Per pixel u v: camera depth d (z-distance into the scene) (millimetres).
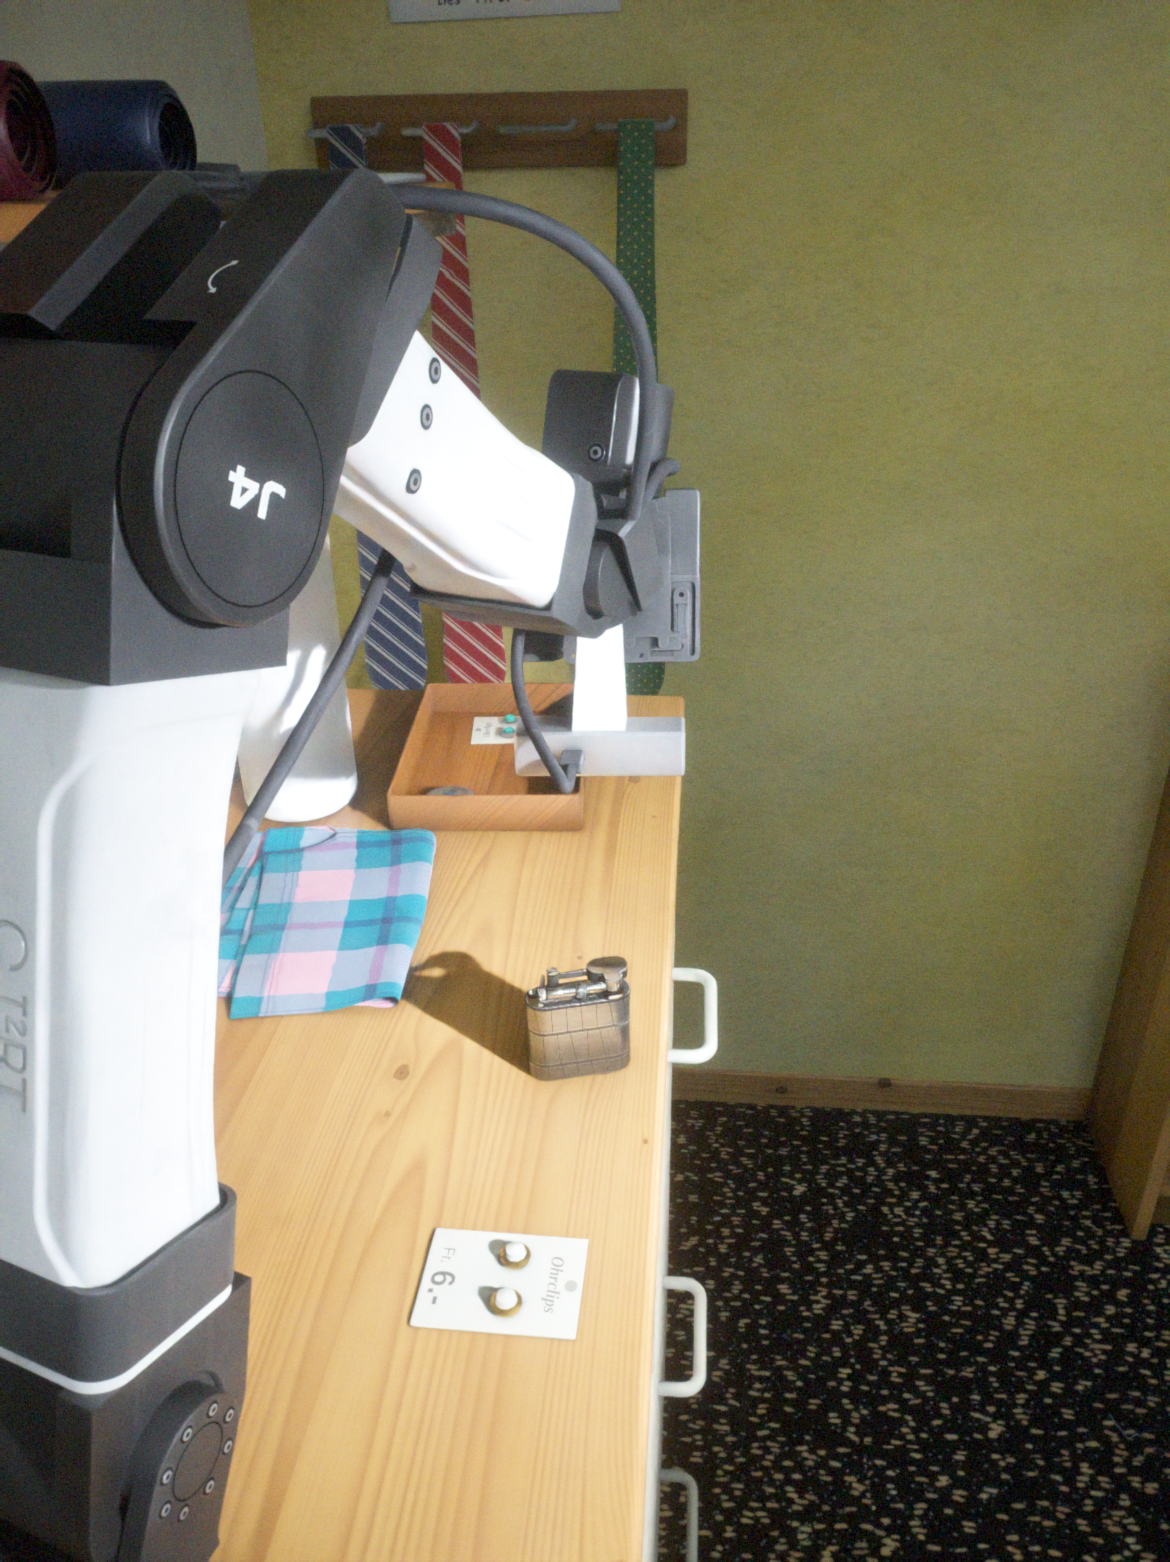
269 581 283
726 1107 1841
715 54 1205
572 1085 616
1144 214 1237
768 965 1731
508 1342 484
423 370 369
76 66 898
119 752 271
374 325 305
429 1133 587
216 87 1152
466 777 913
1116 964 1675
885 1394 1414
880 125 1221
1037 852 1602
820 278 1294
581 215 1286
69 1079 287
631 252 1231
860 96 1211
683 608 686
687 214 1276
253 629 299
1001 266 1272
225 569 268
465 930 740
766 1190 1693
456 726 994
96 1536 303
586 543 489
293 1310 498
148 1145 310
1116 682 1480
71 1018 284
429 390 374
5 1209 299
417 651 1465
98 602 255
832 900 1668
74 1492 300
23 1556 338
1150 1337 1476
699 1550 1260
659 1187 560
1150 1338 1475
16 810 277
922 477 1384
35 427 256
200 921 314
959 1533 1271
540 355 1358
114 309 302
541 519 456
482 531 423
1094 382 1318
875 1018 1758
